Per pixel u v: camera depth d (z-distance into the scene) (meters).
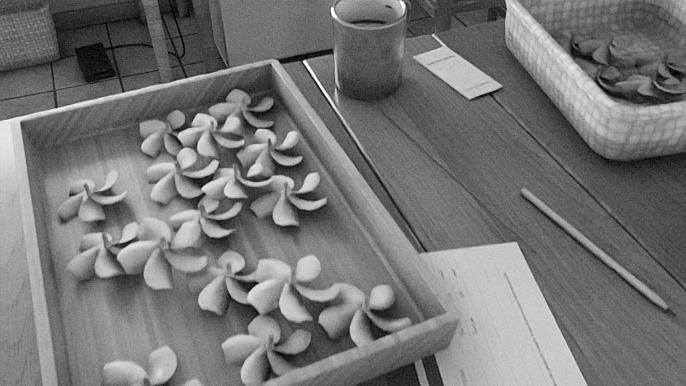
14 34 2.177
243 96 0.737
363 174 0.666
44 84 2.199
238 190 0.613
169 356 0.489
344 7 0.757
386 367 0.485
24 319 0.537
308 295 0.515
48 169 0.667
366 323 0.507
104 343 0.510
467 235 0.601
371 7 0.770
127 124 0.718
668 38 0.838
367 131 0.720
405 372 0.495
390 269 0.559
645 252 0.583
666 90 0.716
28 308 0.545
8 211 0.632
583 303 0.542
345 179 0.616
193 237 0.560
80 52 2.241
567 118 0.716
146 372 0.490
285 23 2.166
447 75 0.796
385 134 0.715
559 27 0.858
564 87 0.702
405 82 0.791
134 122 0.721
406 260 0.531
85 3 2.462
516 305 0.541
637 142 0.643
